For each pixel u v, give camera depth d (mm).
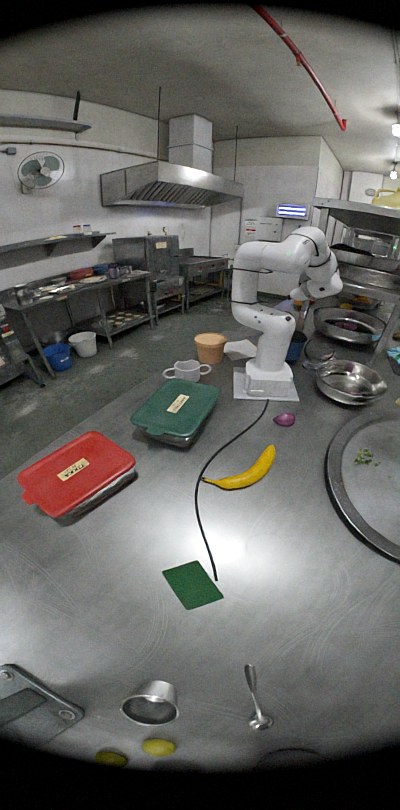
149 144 1909
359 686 118
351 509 429
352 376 827
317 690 127
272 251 480
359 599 282
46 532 388
